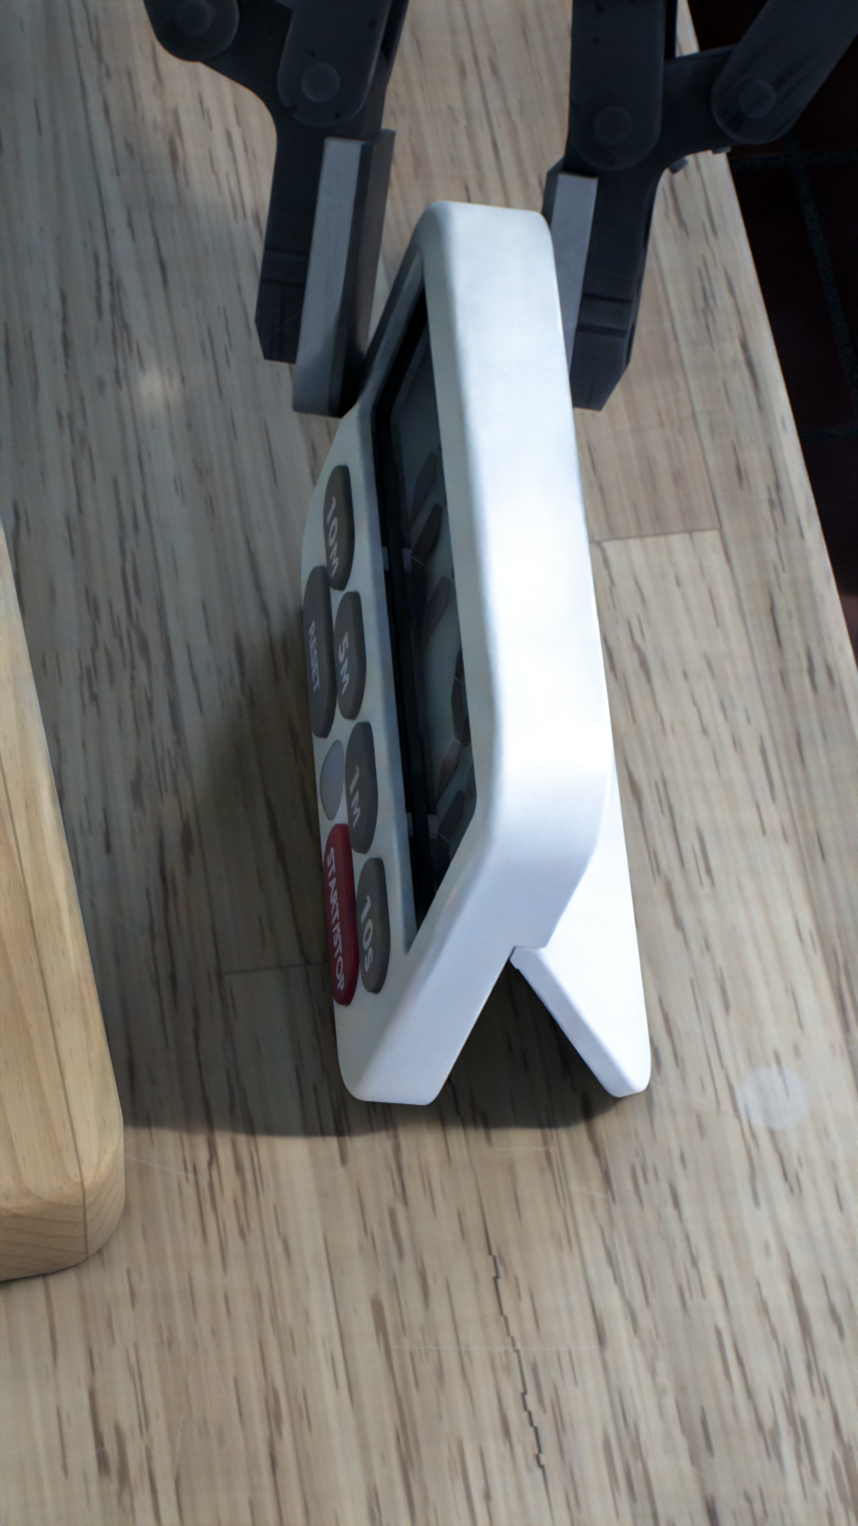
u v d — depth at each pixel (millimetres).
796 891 631
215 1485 583
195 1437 587
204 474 670
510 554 562
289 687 650
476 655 558
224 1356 593
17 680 623
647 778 642
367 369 624
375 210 612
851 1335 595
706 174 702
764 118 588
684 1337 595
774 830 637
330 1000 622
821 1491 583
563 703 551
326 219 603
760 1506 582
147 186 700
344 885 611
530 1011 621
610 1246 602
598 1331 595
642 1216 604
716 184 700
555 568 562
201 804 639
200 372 681
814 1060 617
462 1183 607
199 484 669
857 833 637
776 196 1912
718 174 702
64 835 612
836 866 634
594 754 549
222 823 637
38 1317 596
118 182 701
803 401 1853
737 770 642
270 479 670
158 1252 601
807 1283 599
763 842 636
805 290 1885
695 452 673
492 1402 589
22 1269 595
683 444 673
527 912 564
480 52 715
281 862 634
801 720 647
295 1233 603
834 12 582
